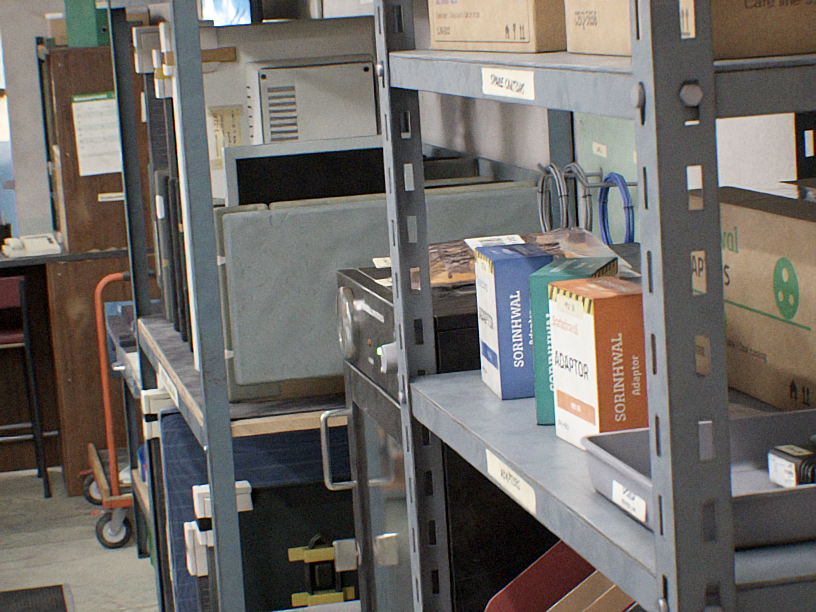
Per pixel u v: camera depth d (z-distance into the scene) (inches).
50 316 304.17
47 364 320.34
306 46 131.96
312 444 154.14
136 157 158.91
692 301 48.62
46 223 361.12
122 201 301.22
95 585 257.18
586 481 61.32
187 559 144.25
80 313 301.84
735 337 72.74
